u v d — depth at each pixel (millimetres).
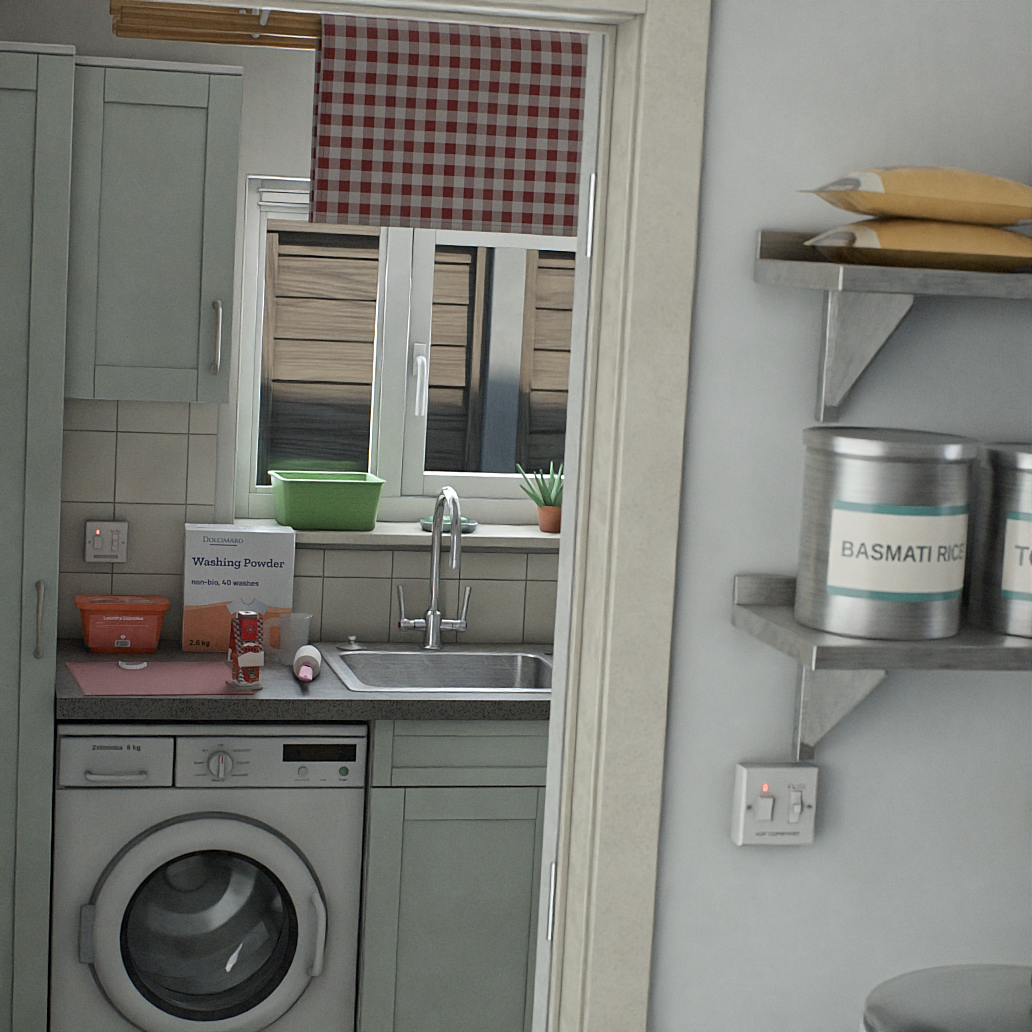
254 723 4405
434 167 3629
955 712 2559
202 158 4459
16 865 4287
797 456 2475
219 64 4751
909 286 2214
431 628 4903
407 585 4983
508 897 4529
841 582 2297
